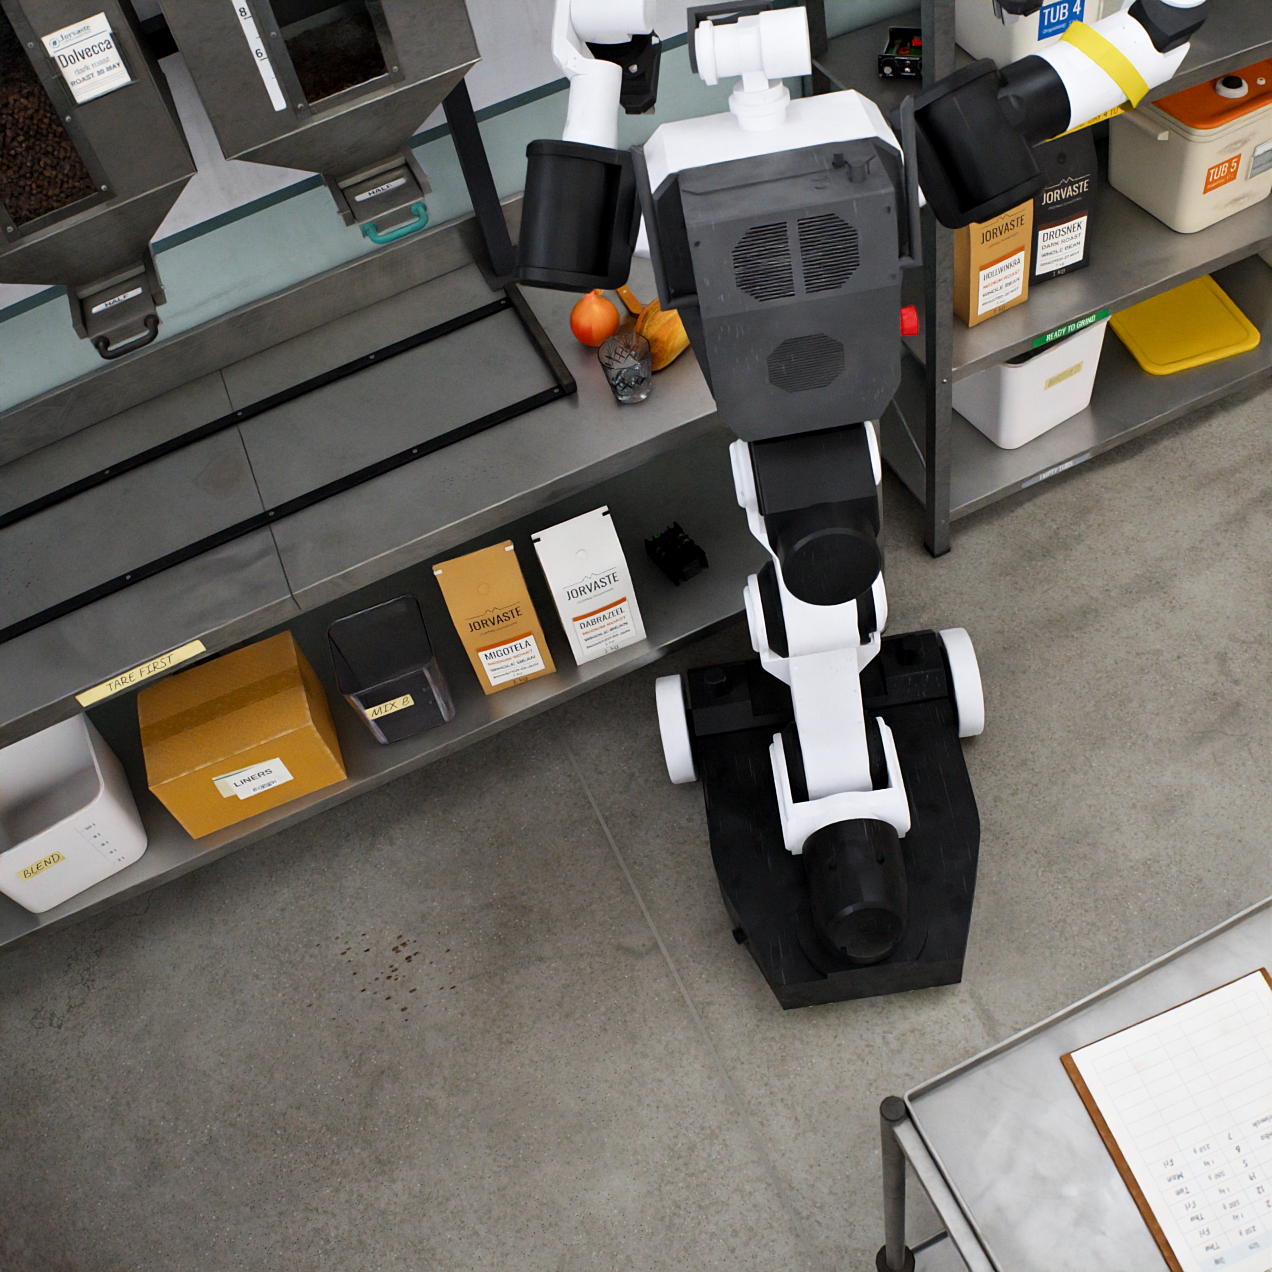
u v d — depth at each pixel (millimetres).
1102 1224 1160
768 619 1888
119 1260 2129
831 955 2068
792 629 1877
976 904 2277
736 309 1282
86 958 2500
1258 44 2096
